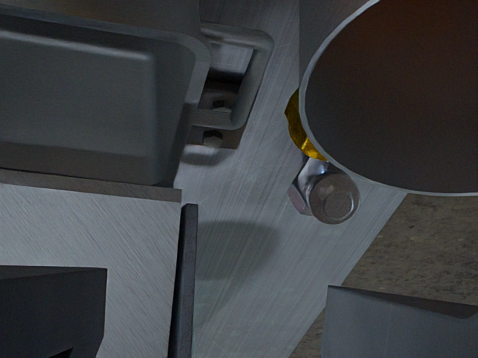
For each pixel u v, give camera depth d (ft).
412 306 0.338
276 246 2.586
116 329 1.463
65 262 1.433
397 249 8.150
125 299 1.460
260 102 2.001
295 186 2.182
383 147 1.272
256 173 2.249
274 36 1.819
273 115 2.044
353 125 1.250
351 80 1.274
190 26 1.412
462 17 1.376
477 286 8.871
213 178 2.265
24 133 1.722
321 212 2.071
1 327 0.307
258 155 2.181
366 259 8.305
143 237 1.453
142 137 1.778
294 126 1.888
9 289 0.310
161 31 1.375
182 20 1.408
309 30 1.042
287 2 1.738
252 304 2.929
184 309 1.464
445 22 1.374
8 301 0.311
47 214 1.419
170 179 1.730
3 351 0.311
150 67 1.827
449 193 1.277
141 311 1.468
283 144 2.143
